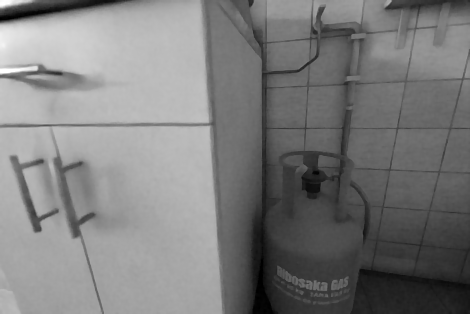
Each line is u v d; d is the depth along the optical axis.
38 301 0.512
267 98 0.805
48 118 0.343
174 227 0.345
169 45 0.264
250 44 0.534
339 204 0.566
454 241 0.792
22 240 0.456
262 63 0.774
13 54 0.324
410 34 0.652
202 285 0.368
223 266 0.368
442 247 0.808
